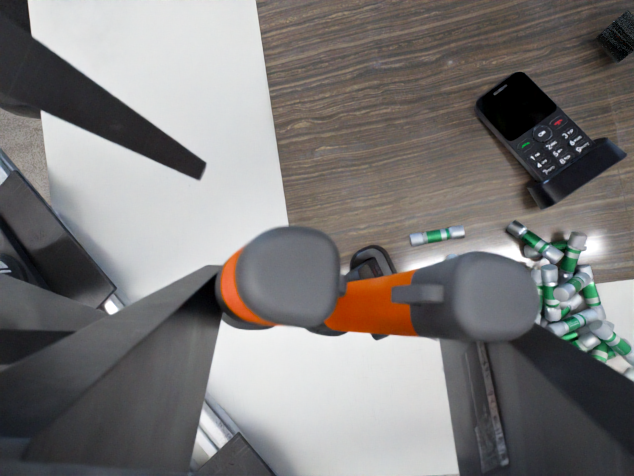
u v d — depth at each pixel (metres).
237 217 0.468
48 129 0.512
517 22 0.423
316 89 0.455
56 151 0.509
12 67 0.088
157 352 0.087
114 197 0.494
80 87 0.099
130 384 0.075
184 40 0.486
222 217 0.471
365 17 0.449
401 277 0.116
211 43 0.480
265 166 0.465
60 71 0.095
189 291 0.112
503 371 0.088
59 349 0.075
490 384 0.094
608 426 0.058
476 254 0.085
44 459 0.052
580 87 0.411
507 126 0.404
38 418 0.054
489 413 0.094
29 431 0.052
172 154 0.124
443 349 0.132
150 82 0.491
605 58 0.408
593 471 0.058
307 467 0.447
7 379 0.064
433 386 0.428
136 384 0.078
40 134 1.459
